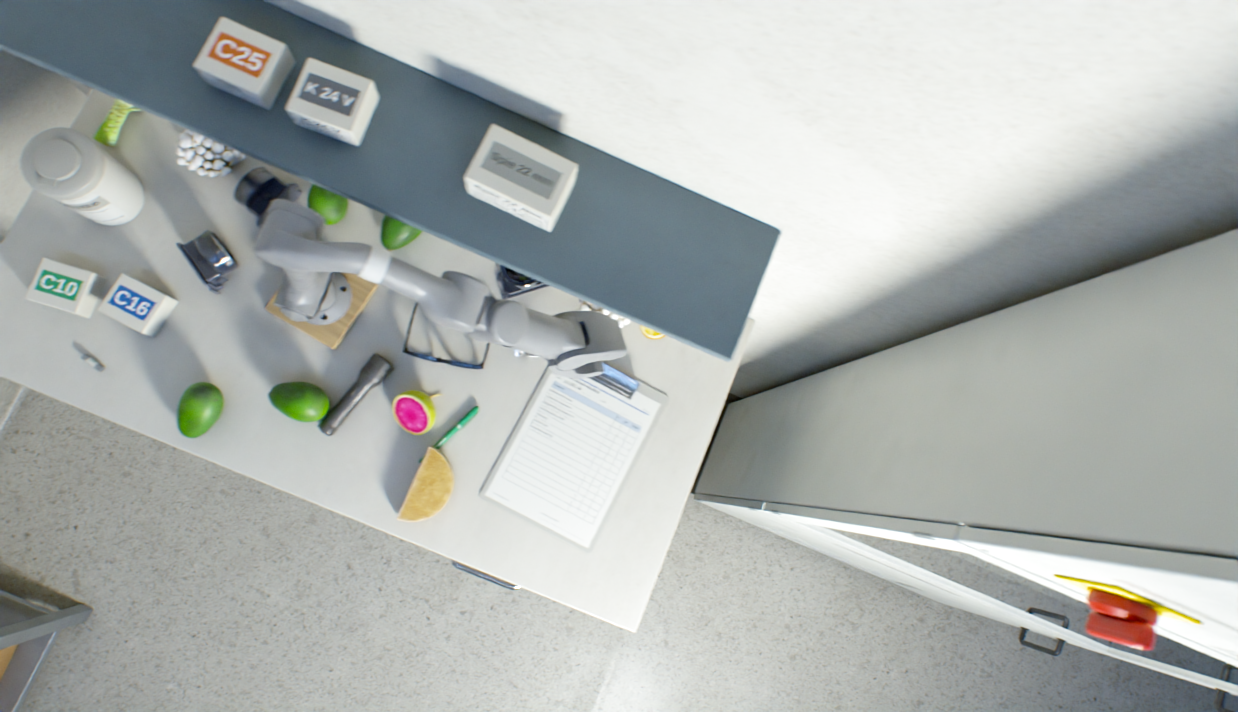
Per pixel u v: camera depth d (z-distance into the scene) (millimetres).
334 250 942
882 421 1179
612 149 1049
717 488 1994
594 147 1065
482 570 1386
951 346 1061
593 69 873
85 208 1290
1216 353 616
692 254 1059
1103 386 729
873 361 1316
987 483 845
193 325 1382
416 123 1035
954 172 789
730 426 2142
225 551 2147
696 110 870
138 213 1397
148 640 2090
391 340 1423
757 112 826
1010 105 664
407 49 1006
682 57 784
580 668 2223
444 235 1019
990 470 850
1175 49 545
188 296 1388
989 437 879
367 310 1425
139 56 1001
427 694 2161
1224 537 542
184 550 2134
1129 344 718
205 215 1412
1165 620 808
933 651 2363
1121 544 638
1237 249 640
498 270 1467
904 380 1163
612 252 1044
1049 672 2400
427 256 1453
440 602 2200
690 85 827
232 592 2134
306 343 1402
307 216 952
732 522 2340
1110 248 808
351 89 984
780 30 688
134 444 2156
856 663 2327
